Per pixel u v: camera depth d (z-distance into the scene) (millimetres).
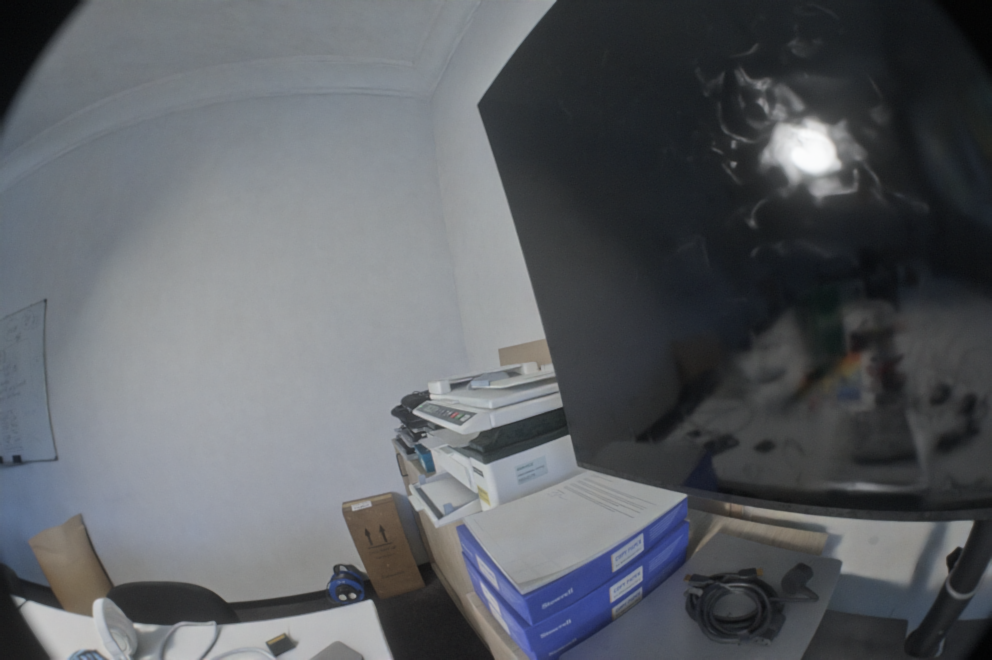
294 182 1375
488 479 524
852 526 285
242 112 1156
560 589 274
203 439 1031
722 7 109
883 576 180
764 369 206
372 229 1601
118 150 632
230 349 1167
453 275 1821
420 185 1769
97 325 689
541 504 460
